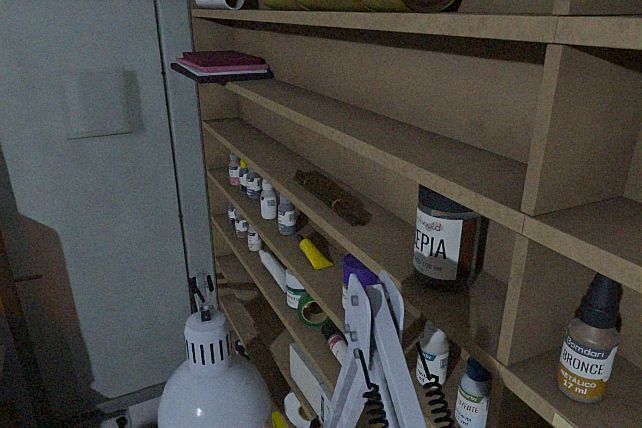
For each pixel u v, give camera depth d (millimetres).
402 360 248
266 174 659
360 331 275
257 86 699
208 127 923
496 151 380
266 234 715
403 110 481
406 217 507
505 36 259
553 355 313
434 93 434
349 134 436
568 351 273
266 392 722
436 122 439
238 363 704
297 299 705
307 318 675
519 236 275
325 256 652
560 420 269
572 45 234
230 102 977
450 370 448
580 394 273
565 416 267
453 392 422
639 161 282
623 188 291
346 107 553
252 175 832
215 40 924
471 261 377
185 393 664
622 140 275
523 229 271
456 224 359
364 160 566
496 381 313
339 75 585
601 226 254
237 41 919
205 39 916
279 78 760
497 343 325
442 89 424
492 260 404
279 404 814
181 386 672
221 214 1042
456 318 351
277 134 810
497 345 323
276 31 739
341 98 591
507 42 352
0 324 1803
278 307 720
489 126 382
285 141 782
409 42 454
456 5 392
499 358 307
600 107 258
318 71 634
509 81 357
